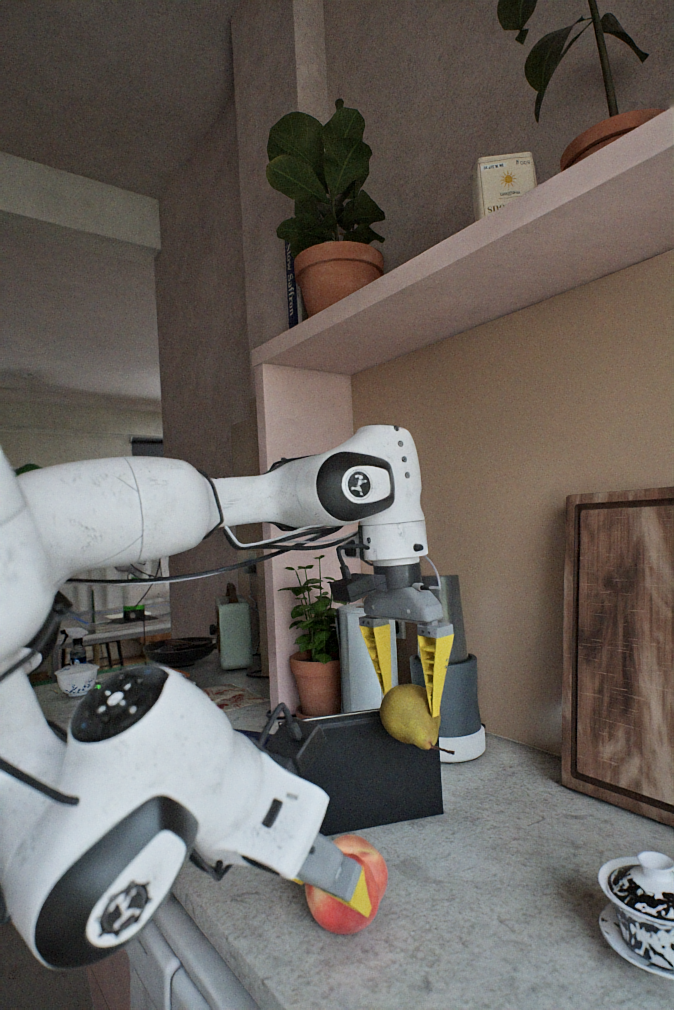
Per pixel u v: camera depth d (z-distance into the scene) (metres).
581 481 1.012
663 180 0.706
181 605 2.634
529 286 0.999
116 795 0.392
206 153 2.293
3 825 0.416
